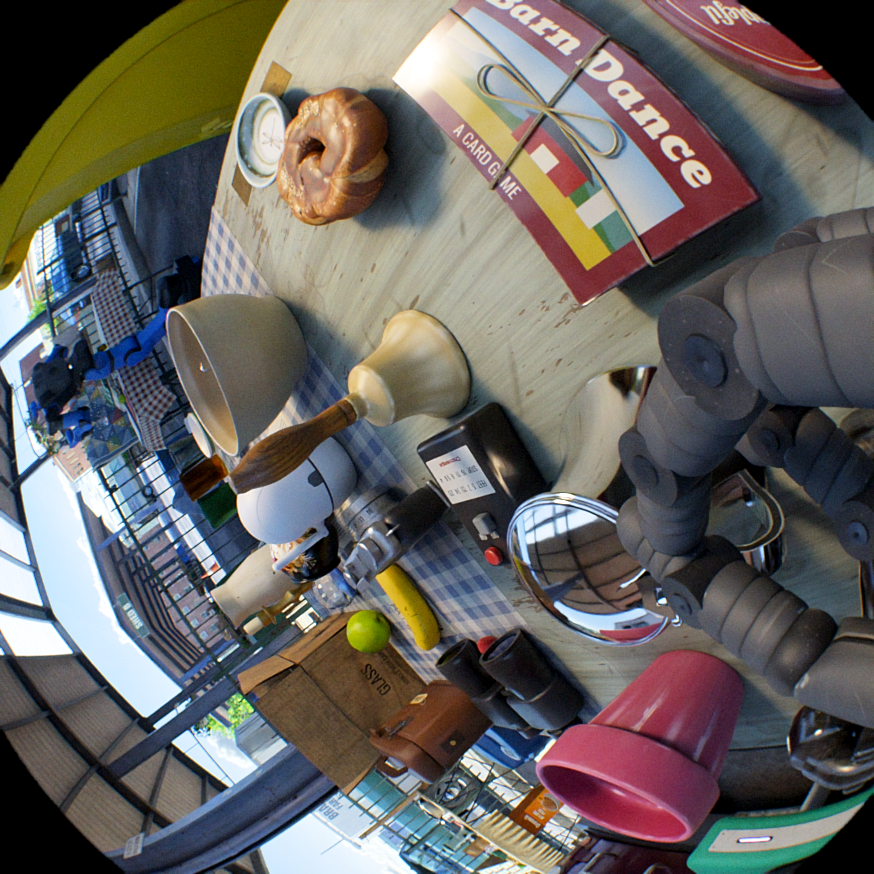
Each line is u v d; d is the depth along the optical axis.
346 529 0.622
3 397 7.836
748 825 0.300
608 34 0.117
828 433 0.081
